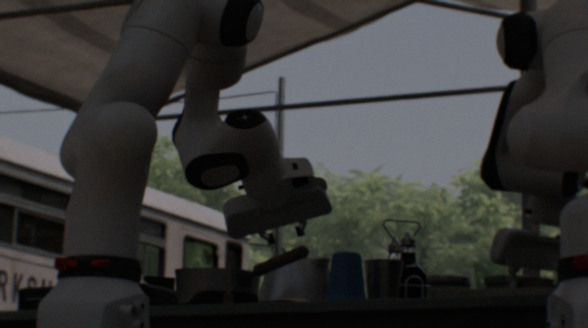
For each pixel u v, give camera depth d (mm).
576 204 2244
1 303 10019
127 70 2398
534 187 2860
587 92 2319
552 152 2251
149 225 13575
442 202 24713
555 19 2431
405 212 23641
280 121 9958
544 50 2422
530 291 2673
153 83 2405
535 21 2521
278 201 2939
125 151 2290
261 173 2859
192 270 2964
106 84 2424
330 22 8391
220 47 2657
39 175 10522
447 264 23756
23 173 10354
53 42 7782
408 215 22387
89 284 2266
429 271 22735
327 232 22988
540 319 2620
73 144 2372
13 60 7919
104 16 7624
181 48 2434
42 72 8185
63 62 8053
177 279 2991
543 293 2665
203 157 2812
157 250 22133
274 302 2783
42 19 7487
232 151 2818
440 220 24777
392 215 22629
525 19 2518
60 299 2235
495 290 2696
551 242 2946
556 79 2336
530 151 2256
